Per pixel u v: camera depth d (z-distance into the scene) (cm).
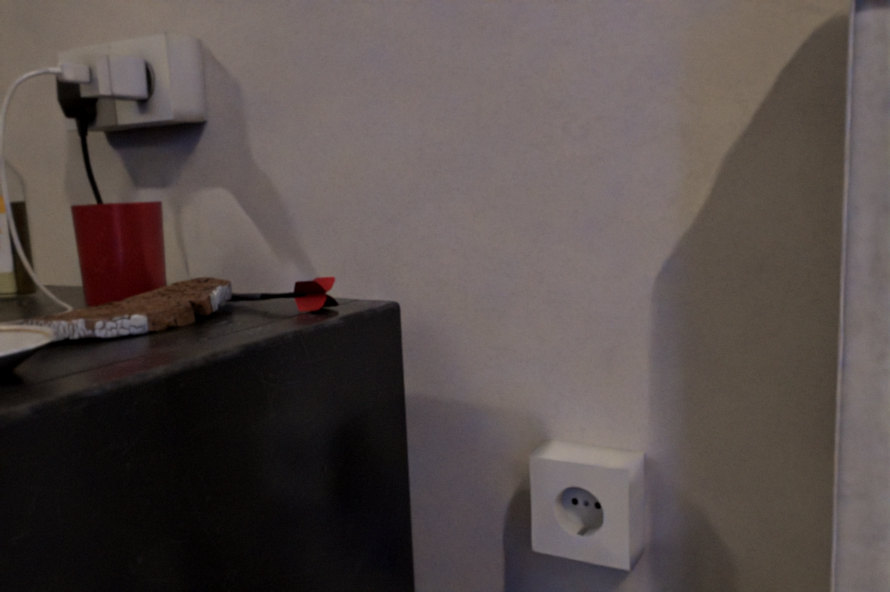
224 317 58.5
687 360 58.6
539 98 61.2
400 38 66.4
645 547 62.5
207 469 45.8
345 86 69.8
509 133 62.8
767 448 56.8
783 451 56.3
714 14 54.1
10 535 35.6
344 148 70.9
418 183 67.6
